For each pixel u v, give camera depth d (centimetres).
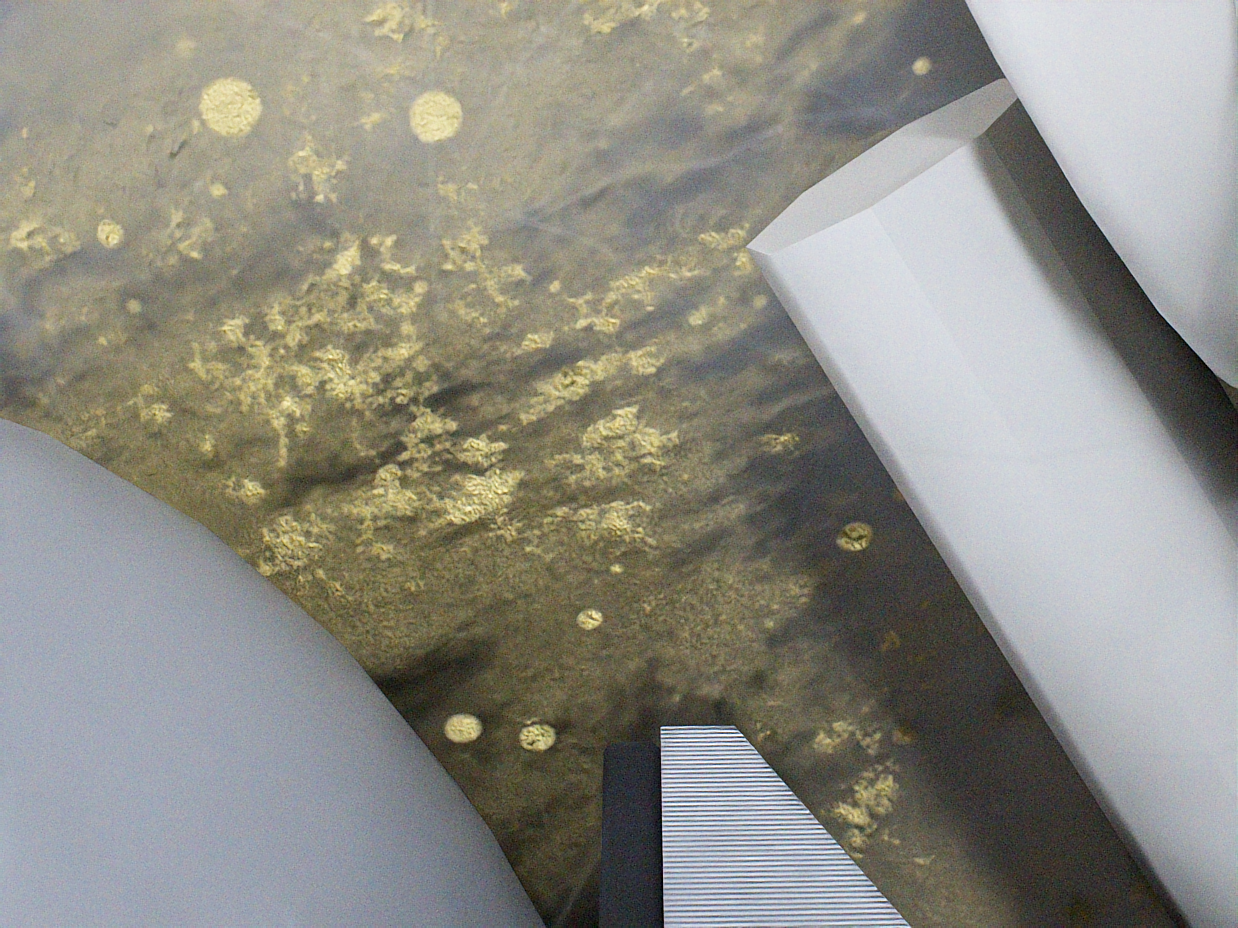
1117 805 9.4
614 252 12.5
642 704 13.0
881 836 13.0
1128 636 9.1
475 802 13.3
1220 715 9.2
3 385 13.0
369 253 12.6
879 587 12.7
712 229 12.4
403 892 9.7
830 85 12.1
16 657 9.1
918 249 8.9
